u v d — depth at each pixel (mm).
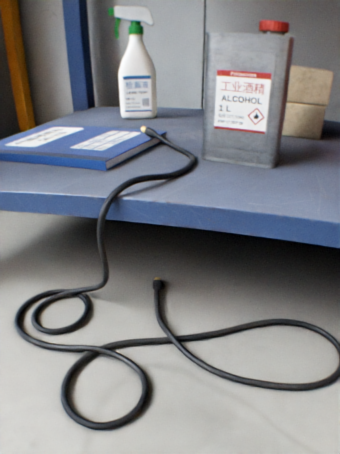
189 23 804
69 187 422
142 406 378
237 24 778
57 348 446
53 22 869
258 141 456
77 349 439
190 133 645
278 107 421
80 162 476
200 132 652
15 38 868
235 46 392
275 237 372
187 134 638
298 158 521
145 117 766
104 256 429
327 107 850
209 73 427
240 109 439
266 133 446
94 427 358
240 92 425
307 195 398
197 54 852
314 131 620
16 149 538
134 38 664
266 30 376
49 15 857
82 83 883
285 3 715
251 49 388
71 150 512
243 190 406
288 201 382
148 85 718
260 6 735
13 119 1097
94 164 469
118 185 422
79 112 913
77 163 479
